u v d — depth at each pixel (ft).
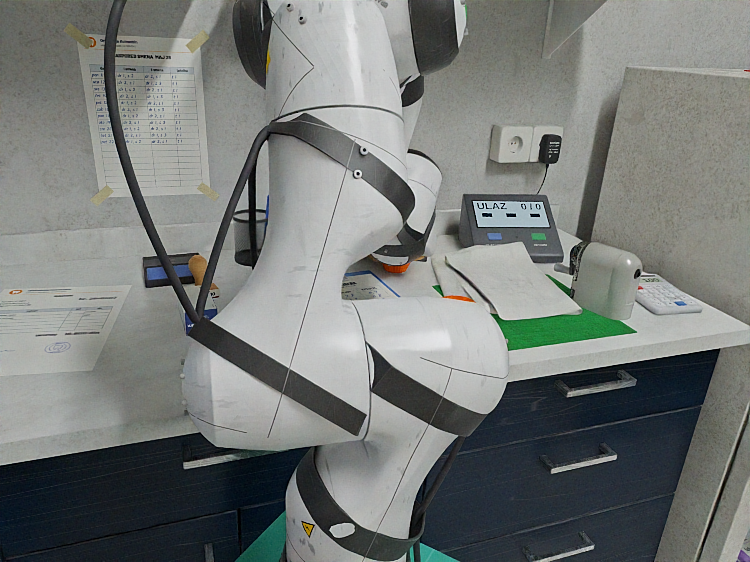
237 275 3.752
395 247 2.822
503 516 3.507
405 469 1.485
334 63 1.388
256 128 3.965
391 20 1.658
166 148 3.827
